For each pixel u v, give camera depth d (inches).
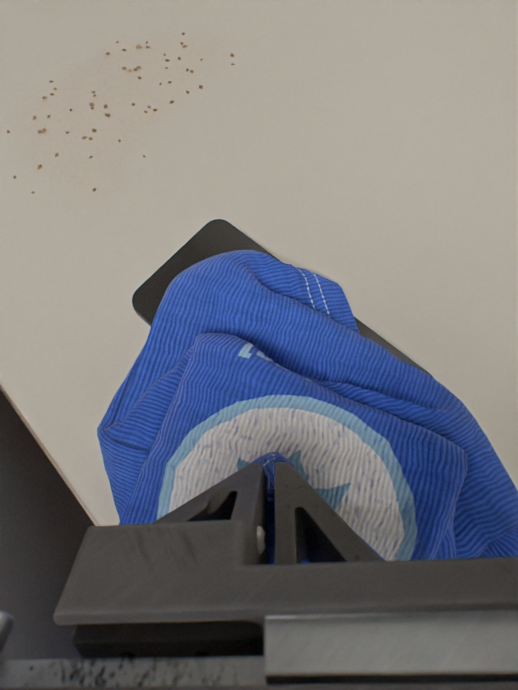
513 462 7.63
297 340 7.85
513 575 2.69
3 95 11.89
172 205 10.14
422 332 8.58
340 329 7.76
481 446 7.02
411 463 6.27
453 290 8.84
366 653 2.51
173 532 3.21
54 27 12.71
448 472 6.16
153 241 9.84
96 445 8.33
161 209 10.13
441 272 9.00
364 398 6.99
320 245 9.45
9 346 9.22
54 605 8.05
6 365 9.07
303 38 11.71
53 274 9.75
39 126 11.37
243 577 2.87
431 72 10.92
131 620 2.83
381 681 2.48
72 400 8.69
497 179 9.67
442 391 7.40
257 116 10.88
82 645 3.05
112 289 9.49
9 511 8.70
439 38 11.30
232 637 2.93
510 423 7.86
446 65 10.96
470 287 8.83
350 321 8.31
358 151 10.25
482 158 9.89
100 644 3.04
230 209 9.97
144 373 7.83
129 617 2.81
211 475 6.64
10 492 9.06
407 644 2.53
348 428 6.34
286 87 11.14
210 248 9.23
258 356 6.77
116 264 9.71
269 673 2.48
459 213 9.45
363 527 6.21
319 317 7.78
